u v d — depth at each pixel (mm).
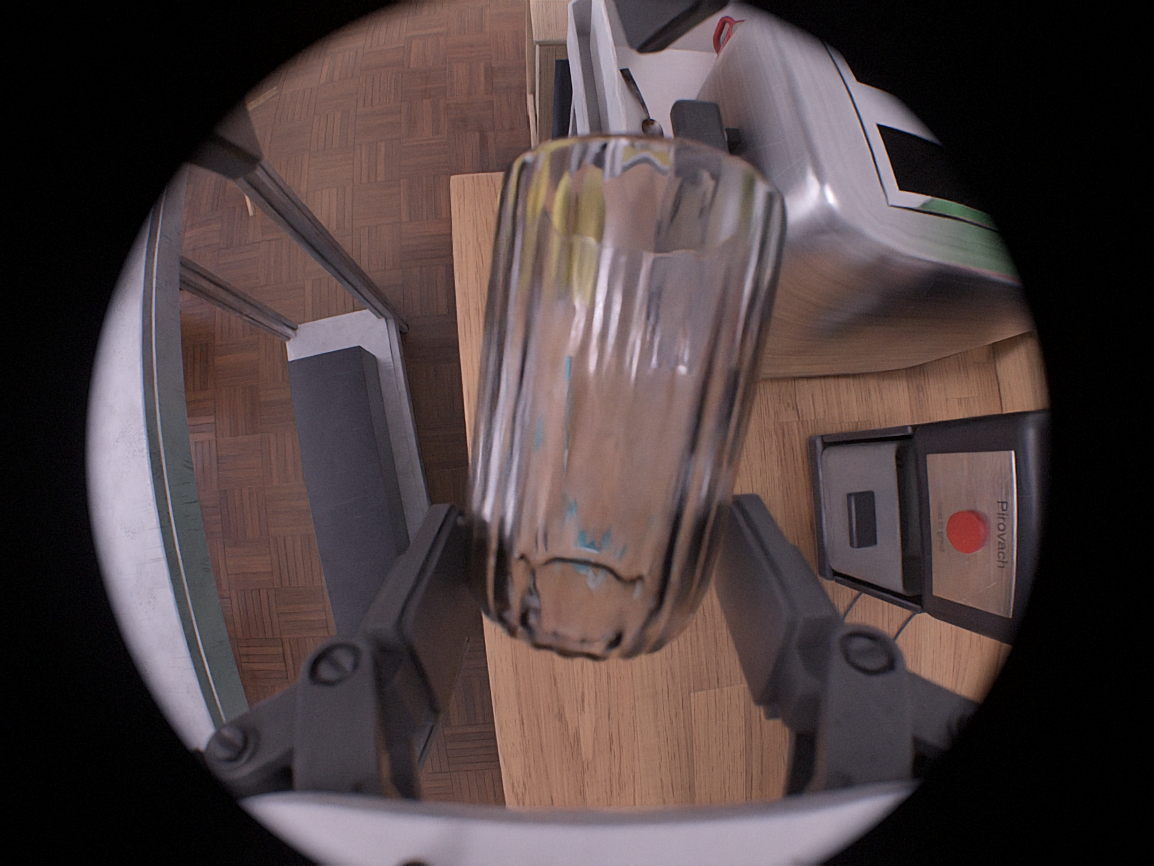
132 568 271
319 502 925
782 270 170
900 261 142
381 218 1205
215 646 307
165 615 272
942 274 145
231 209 1171
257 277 1172
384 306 990
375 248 1201
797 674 67
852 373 322
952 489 195
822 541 312
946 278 146
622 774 311
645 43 78
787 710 70
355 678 63
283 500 1157
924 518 215
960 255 140
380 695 65
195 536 315
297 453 1165
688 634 319
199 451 1142
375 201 1206
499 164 1236
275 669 1136
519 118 1247
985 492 175
